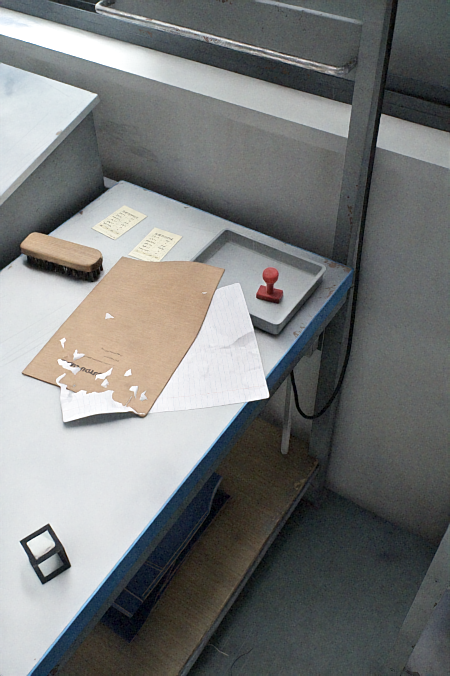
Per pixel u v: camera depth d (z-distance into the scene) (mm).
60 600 777
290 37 976
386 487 1628
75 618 763
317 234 1251
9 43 1401
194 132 1265
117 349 1043
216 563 1434
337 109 1152
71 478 889
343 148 1104
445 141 1075
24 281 1162
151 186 1429
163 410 963
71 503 863
